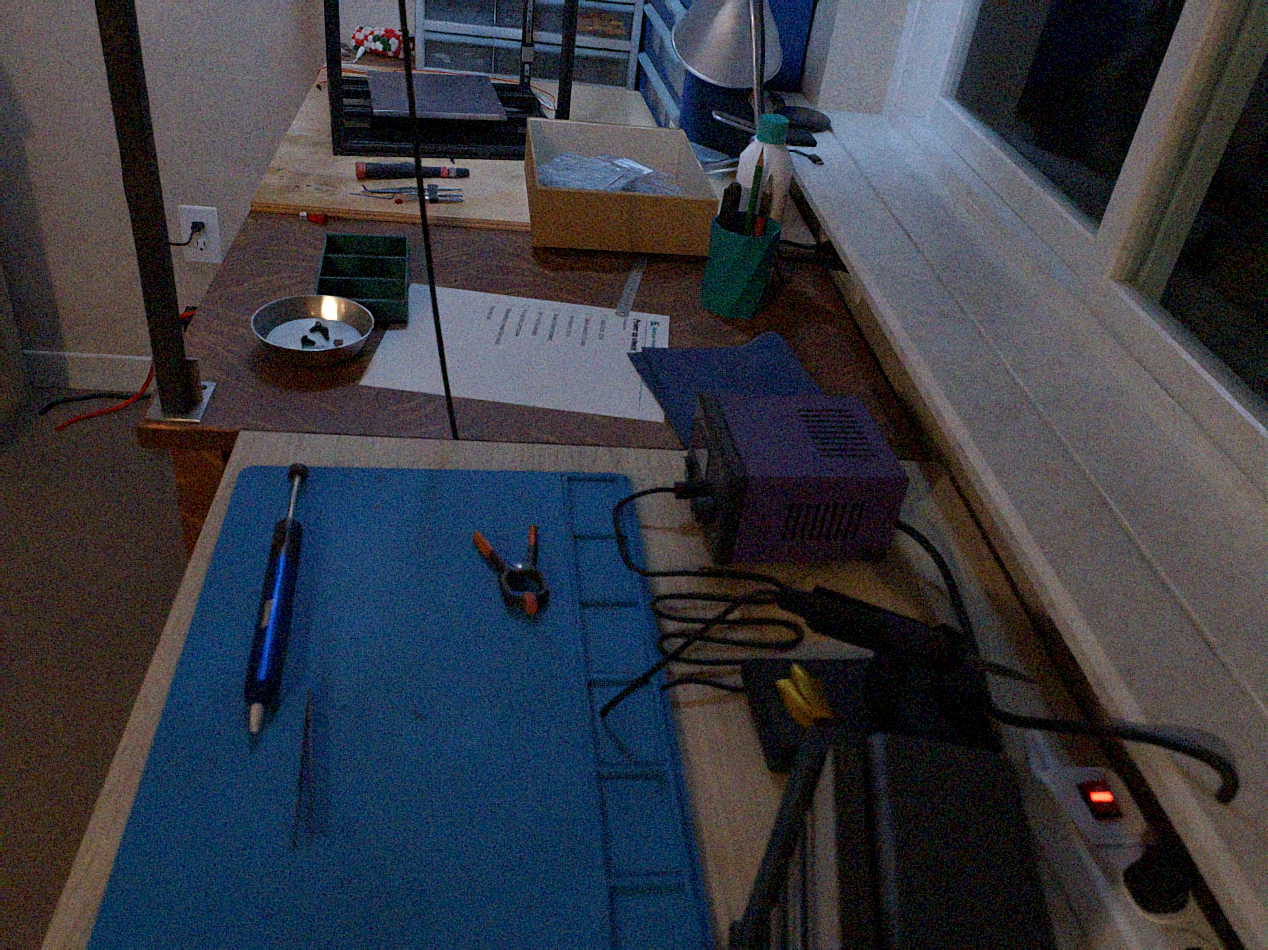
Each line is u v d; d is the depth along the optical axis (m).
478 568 0.748
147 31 1.844
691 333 1.125
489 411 0.955
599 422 0.962
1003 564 0.860
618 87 1.809
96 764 1.478
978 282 1.000
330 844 0.559
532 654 0.686
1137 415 0.822
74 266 2.075
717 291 1.156
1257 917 0.464
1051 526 0.685
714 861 0.583
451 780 0.600
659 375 1.026
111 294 2.116
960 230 1.107
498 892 0.547
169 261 0.825
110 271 2.088
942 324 0.915
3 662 1.606
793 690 0.657
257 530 0.755
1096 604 0.625
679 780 0.617
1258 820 0.505
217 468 0.928
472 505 0.805
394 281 1.095
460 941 0.523
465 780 0.601
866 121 1.398
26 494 1.927
